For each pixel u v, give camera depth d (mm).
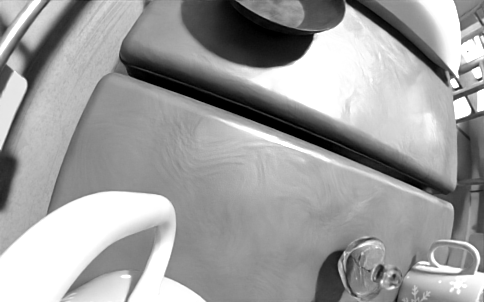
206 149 210
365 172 256
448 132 333
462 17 883
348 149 280
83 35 311
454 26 286
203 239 192
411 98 311
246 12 203
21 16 109
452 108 357
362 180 250
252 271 197
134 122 197
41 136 290
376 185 254
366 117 271
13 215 240
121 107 196
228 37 241
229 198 206
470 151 1605
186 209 194
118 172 184
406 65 328
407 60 333
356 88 276
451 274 185
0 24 125
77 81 352
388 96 293
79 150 177
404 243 252
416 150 290
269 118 268
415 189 281
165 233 72
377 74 296
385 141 273
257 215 210
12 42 109
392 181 267
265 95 240
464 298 143
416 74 332
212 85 235
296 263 209
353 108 267
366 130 266
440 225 282
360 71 286
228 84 234
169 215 63
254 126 230
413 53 346
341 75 273
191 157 205
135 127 196
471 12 810
